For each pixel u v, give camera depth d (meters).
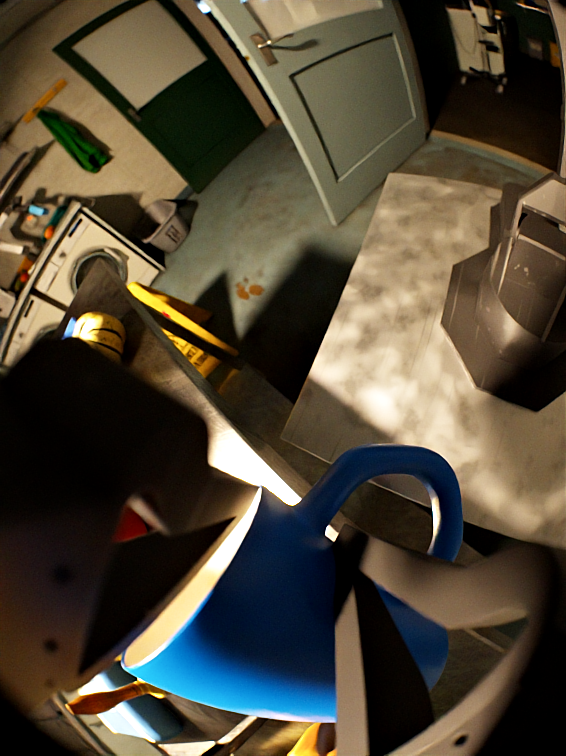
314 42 0.598
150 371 0.314
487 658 0.075
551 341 0.161
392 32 0.635
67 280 1.517
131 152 1.715
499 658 0.069
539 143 0.930
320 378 0.337
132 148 1.697
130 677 0.157
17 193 1.202
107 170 1.671
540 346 0.176
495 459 0.218
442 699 0.068
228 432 0.239
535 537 0.163
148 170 1.925
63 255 1.390
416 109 1.107
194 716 0.124
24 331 1.410
